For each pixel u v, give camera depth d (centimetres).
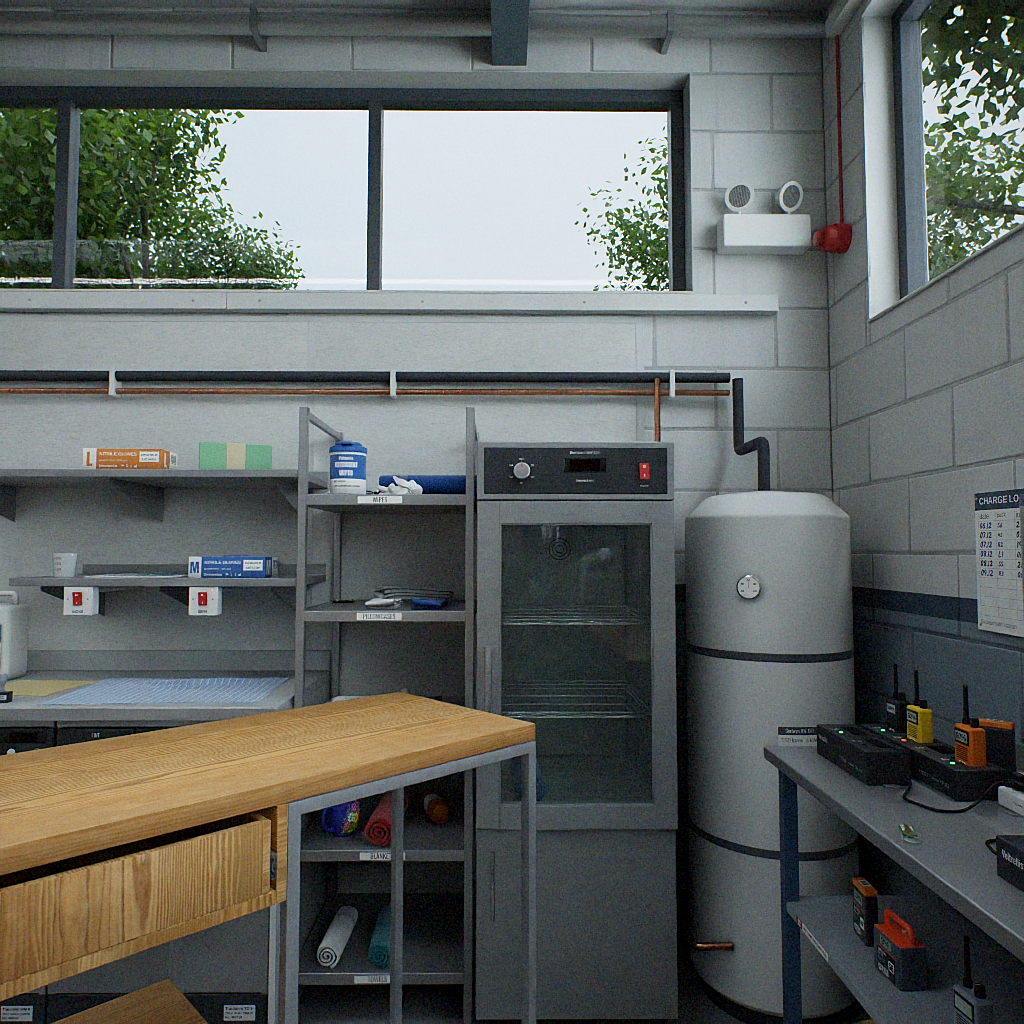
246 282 1545.4
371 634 264.3
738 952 211.5
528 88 287.2
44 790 114.3
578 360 270.4
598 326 271.2
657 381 263.4
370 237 283.6
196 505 266.4
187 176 1056.5
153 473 226.7
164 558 265.2
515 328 270.9
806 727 209.1
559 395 269.7
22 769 125.2
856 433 251.3
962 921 170.9
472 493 216.8
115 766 126.9
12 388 263.7
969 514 190.4
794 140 276.8
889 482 230.1
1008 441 175.9
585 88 287.1
